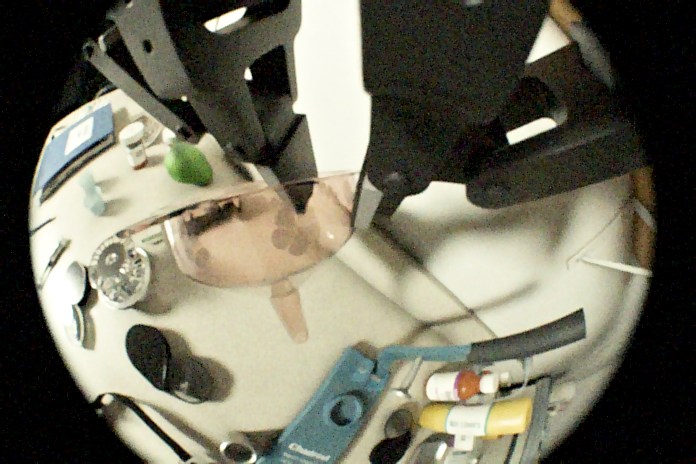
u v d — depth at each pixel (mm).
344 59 152
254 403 116
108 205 115
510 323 221
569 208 97
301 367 175
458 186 175
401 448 106
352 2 100
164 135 168
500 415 66
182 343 117
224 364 132
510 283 190
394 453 97
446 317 266
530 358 175
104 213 106
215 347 139
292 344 191
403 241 252
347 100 181
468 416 104
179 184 224
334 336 223
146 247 146
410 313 305
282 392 142
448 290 250
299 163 56
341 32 131
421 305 278
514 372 298
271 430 97
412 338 275
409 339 271
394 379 210
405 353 162
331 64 161
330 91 182
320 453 84
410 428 139
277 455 65
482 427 70
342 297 269
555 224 118
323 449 90
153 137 214
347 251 288
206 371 108
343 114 193
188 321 138
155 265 145
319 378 174
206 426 61
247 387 127
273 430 98
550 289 147
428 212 210
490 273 203
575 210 91
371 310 277
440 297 247
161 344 92
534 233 142
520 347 61
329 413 129
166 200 197
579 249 97
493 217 168
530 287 171
